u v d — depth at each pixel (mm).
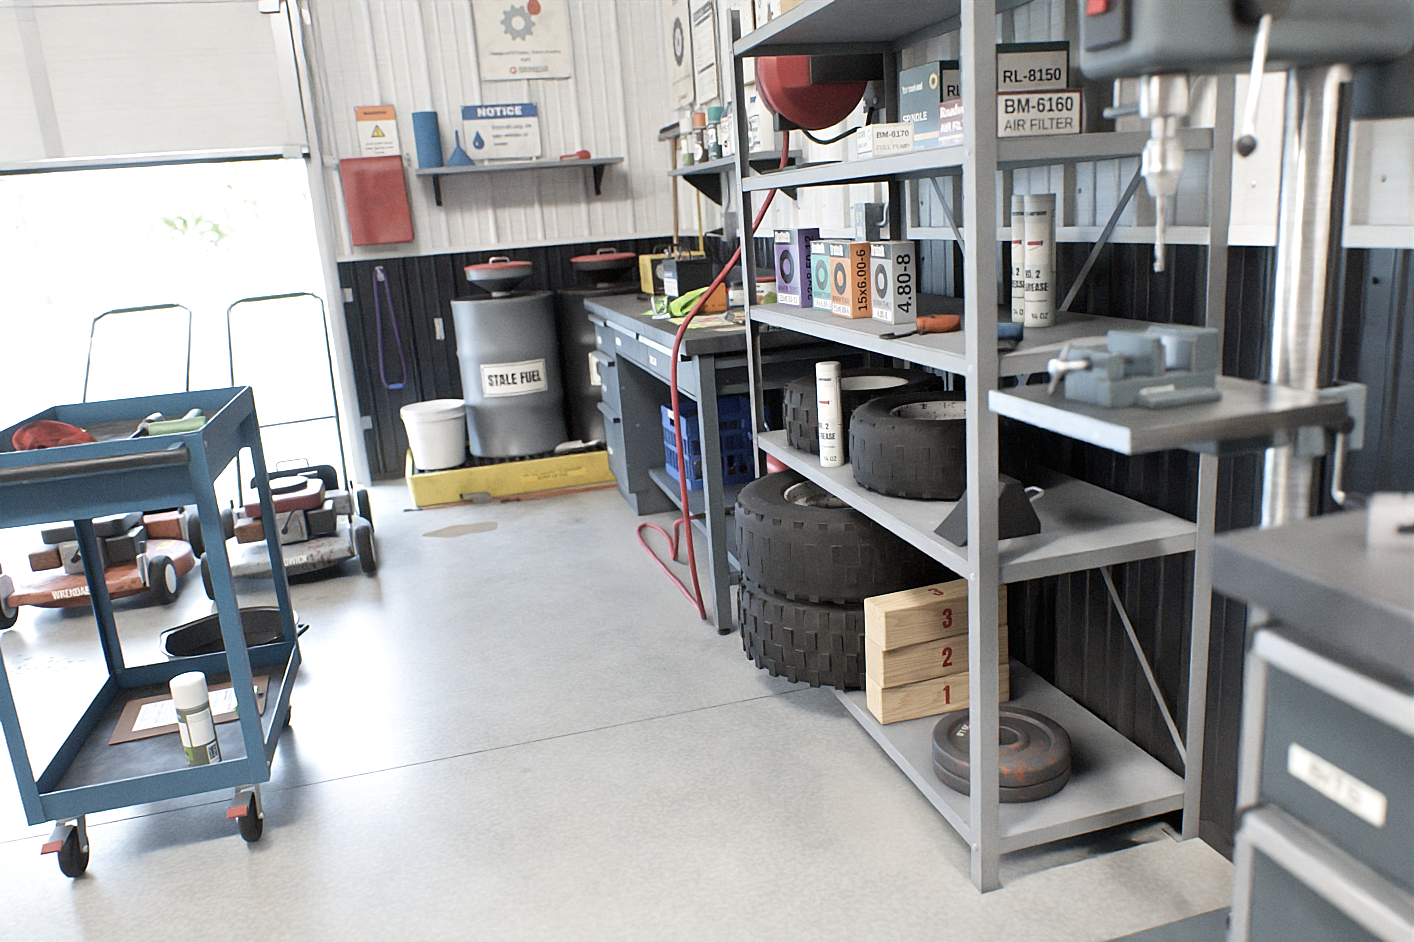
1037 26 2099
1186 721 1937
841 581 2282
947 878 1853
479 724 2556
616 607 3259
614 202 5187
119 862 2080
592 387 4856
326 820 2180
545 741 2449
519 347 4681
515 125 4966
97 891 1989
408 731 2546
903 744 2124
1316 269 1210
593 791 2220
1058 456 2199
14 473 1782
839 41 2593
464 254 5049
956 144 1557
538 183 5056
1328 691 795
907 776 2190
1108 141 1560
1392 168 1377
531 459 4722
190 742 2099
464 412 4703
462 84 4882
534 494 4675
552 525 4189
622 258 4810
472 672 2858
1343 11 1100
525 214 5086
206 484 1933
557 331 5253
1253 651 827
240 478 4124
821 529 2269
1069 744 1949
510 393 4712
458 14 4813
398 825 2143
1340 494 1237
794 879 1881
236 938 1827
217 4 4481
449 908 1869
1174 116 1139
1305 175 1191
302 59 4571
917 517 1953
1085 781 1943
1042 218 1842
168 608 3541
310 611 3416
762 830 2037
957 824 1868
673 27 4738
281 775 2378
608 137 5111
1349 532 834
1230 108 1599
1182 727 1947
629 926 1788
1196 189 1732
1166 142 1139
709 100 4328
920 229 2664
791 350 2857
